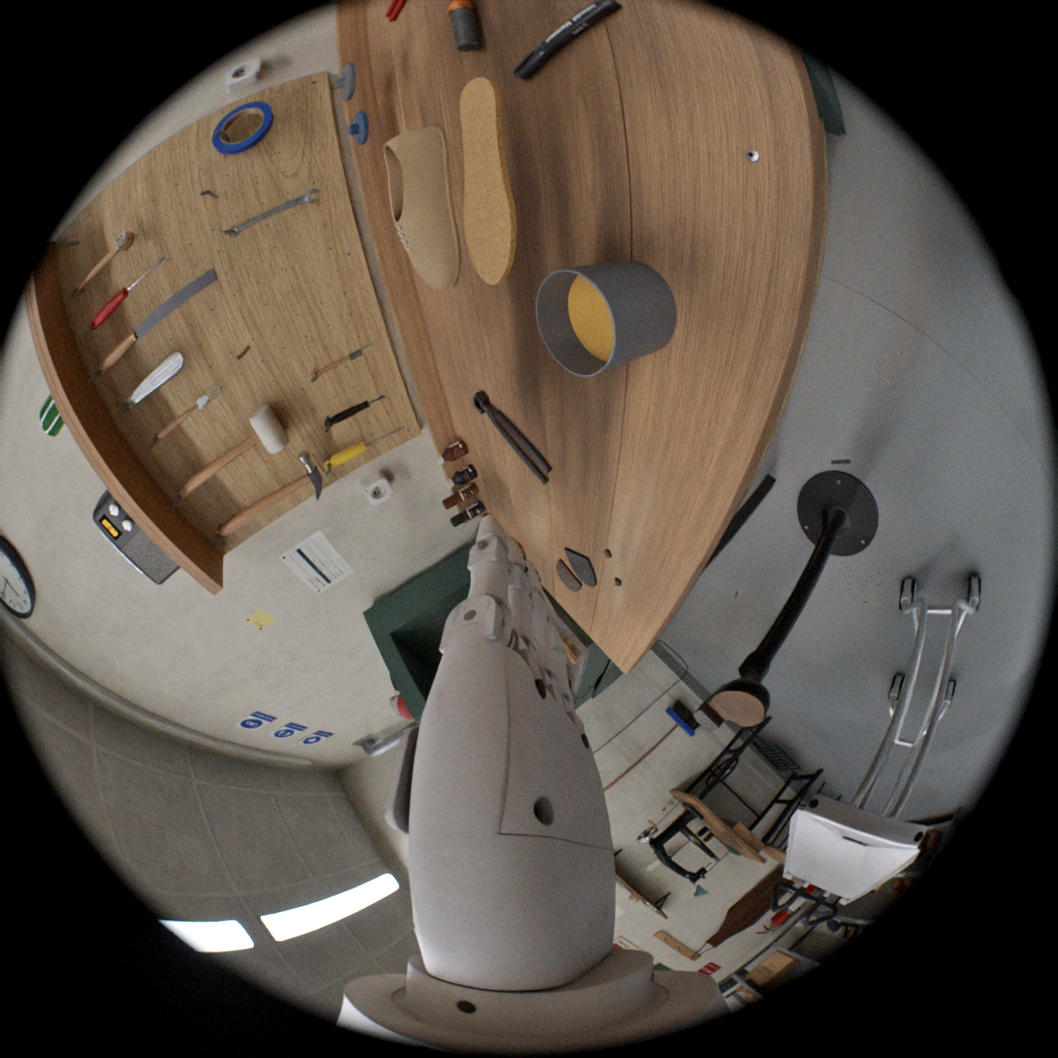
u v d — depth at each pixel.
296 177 0.284
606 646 0.743
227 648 0.766
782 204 0.092
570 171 0.185
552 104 0.133
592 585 0.615
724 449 0.244
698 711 0.603
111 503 0.299
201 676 0.728
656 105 0.089
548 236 0.258
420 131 0.218
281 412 0.562
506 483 0.740
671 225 0.163
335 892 0.779
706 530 0.308
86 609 0.323
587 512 0.503
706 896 0.951
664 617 0.459
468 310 0.466
